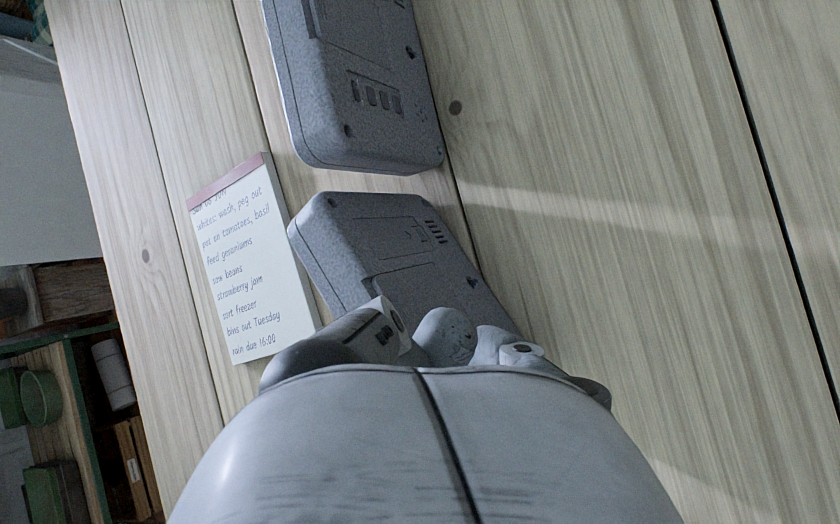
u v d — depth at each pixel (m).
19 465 1.896
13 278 1.658
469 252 0.272
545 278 0.250
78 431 1.659
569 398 0.052
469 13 0.257
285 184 0.345
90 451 1.672
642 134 0.219
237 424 0.052
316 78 0.188
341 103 0.193
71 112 0.503
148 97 0.425
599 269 0.235
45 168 0.852
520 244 0.255
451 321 0.124
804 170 0.190
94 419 2.148
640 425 0.232
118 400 1.929
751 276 0.202
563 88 0.235
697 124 0.207
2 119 0.774
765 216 0.198
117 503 2.142
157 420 0.473
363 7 0.224
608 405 0.108
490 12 0.251
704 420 0.217
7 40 1.221
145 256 0.454
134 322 0.478
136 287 0.469
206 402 0.426
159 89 0.415
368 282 0.191
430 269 0.229
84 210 0.935
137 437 1.910
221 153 0.379
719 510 0.218
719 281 0.209
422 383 0.053
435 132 0.265
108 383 1.943
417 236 0.241
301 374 0.058
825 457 0.195
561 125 0.238
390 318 0.105
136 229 0.458
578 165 0.235
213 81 0.376
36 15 1.734
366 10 0.226
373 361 0.074
